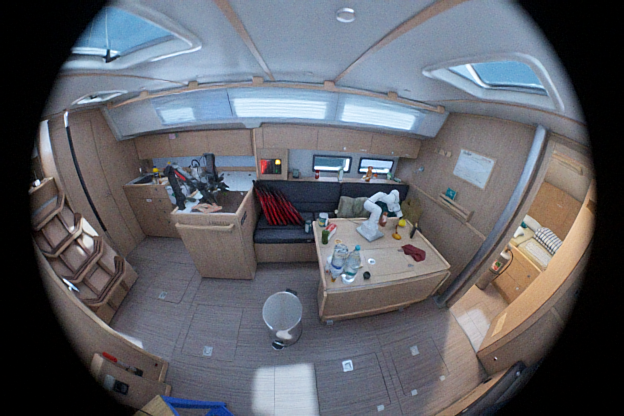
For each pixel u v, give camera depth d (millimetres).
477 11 142
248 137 1894
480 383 572
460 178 1377
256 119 1511
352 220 1608
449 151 1508
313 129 1738
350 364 991
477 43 251
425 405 600
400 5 233
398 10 254
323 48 569
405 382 808
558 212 1270
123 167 1501
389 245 1300
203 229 1164
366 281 980
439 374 797
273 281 1660
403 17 276
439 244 1638
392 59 573
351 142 1856
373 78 925
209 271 1510
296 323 939
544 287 536
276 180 1996
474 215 1220
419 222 2001
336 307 1039
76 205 820
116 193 1406
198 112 1361
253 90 1269
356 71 836
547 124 431
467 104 917
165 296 1258
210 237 1287
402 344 1099
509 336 609
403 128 1608
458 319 1219
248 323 1228
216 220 1208
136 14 149
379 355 1036
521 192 728
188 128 1692
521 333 520
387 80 910
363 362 994
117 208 1423
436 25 261
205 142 1844
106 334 367
